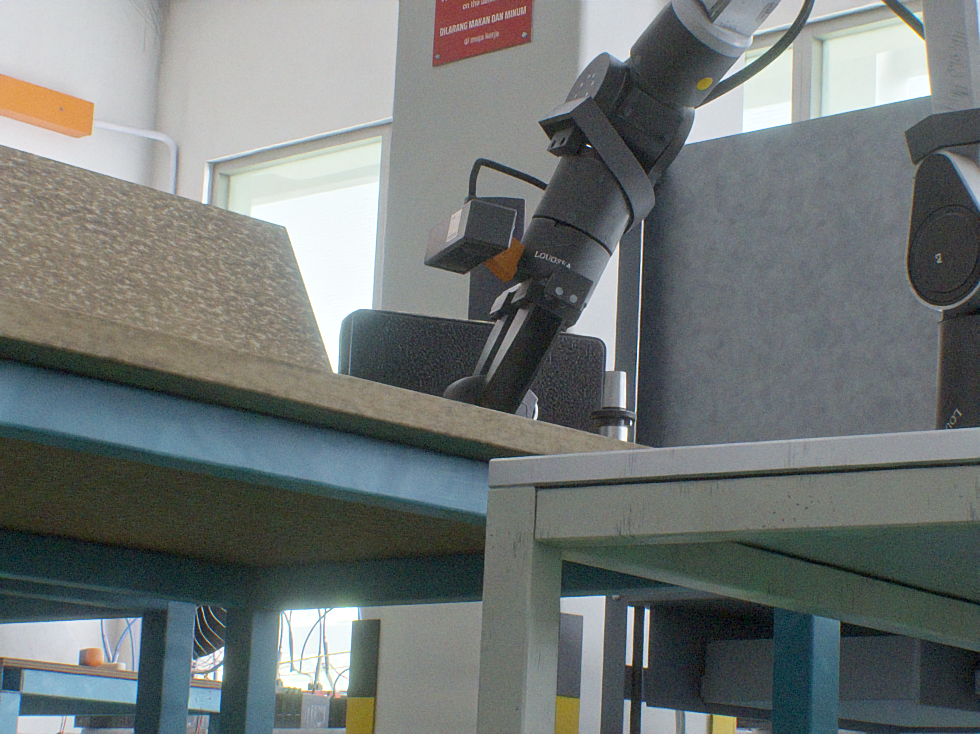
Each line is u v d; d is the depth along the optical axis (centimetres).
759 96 813.4
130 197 219.0
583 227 158.3
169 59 789.2
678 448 125.1
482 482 153.9
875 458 118.6
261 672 219.1
